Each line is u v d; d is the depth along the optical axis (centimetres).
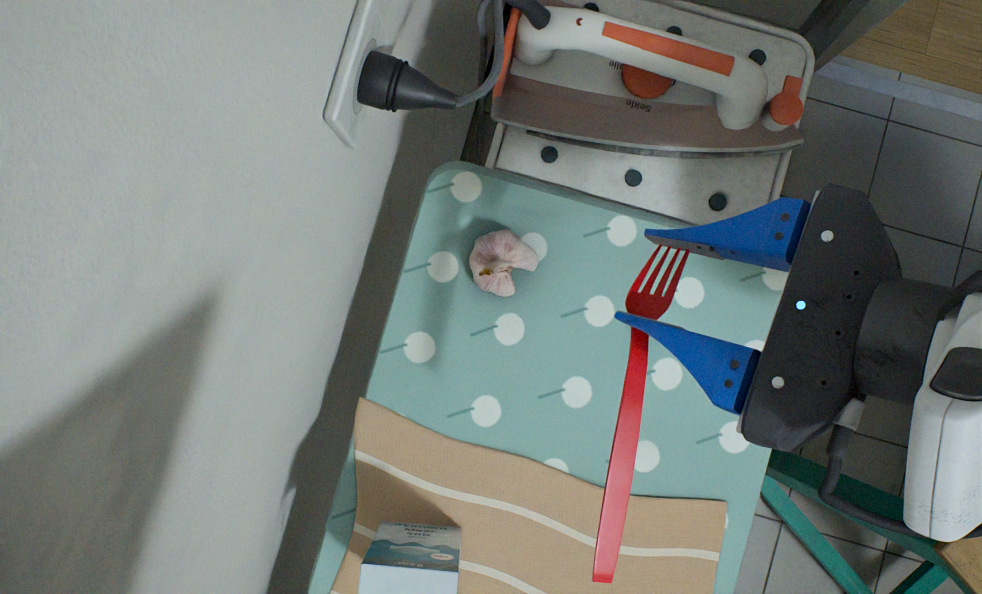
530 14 62.2
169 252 33.9
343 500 73.3
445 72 102.5
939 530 32.2
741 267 74.6
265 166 43.1
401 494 73.3
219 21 32.4
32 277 24.5
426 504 73.3
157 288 33.8
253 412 55.3
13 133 21.7
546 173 77.1
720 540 73.2
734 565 73.1
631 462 49.0
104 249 28.4
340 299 75.4
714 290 74.5
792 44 77.9
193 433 43.8
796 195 164.0
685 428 73.8
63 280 26.3
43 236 24.4
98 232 27.6
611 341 74.2
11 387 25.0
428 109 97.0
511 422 73.7
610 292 74.4
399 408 73.7
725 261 74.6
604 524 48.8
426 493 73.3
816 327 39.7
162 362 36.6
